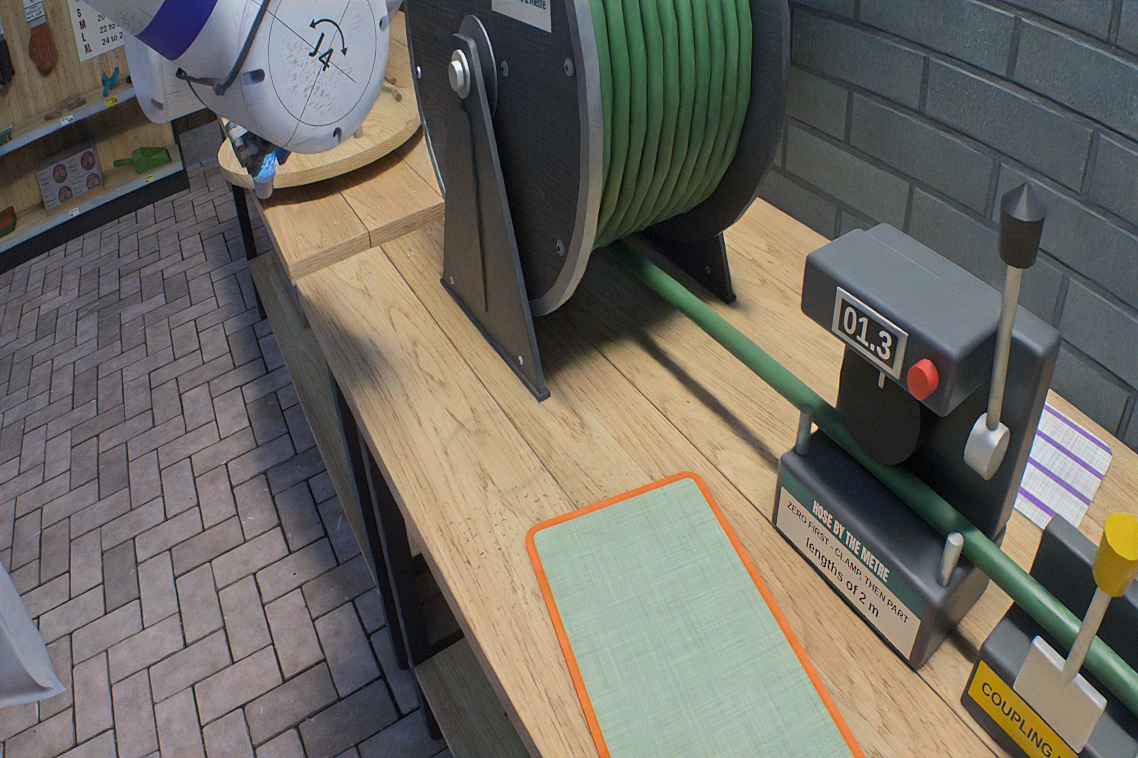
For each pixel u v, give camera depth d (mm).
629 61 614
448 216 860
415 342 852
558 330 850
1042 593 429
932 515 499
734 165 762
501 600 582
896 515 524
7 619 1330
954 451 502
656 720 493
